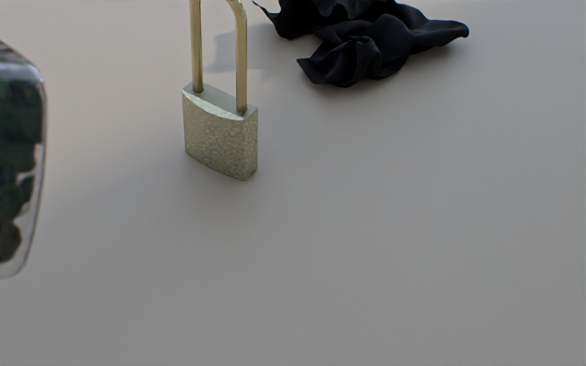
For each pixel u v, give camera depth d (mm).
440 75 644
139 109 614
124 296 516
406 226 554
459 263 537
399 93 631
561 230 555
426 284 526
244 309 512
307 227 552
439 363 492
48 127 601
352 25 643
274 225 552
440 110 621
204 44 660
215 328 504
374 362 492
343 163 587
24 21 673
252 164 573
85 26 670
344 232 550
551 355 497
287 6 647
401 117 615
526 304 519
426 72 646
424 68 649
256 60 650
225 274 528
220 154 569
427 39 639
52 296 514
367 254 540
